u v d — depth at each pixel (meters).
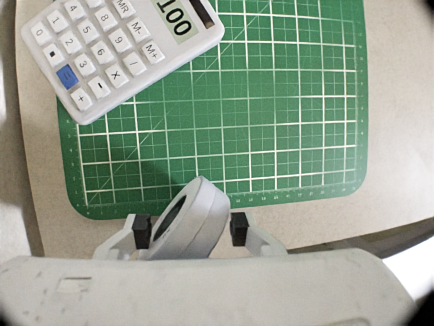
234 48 0.204
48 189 0.200
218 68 0.204
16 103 0.213
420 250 0.290
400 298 0.083
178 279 0.101
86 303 0.087
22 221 0.208
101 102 0.182
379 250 0.301
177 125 0.205
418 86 0.236
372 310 0.084
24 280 0.093
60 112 0.192
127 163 0.204
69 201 0.204
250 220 0.151
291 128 0.219
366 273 0.101
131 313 0.085
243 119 0.212
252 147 0.216
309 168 0.226
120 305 0.088
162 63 0.181
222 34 0.183
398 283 0.092
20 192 0.210
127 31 0.176
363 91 0.224
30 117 0.191
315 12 0.209
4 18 0.188
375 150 0.237
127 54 0.178
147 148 0.205
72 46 0.172
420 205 0.255
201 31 0.180
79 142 0.197
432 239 0.291
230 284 0.099
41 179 0.199
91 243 0.211
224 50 0.203
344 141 0.228
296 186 0.226
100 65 0.178
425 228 0.321
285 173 0.223
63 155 0.196
